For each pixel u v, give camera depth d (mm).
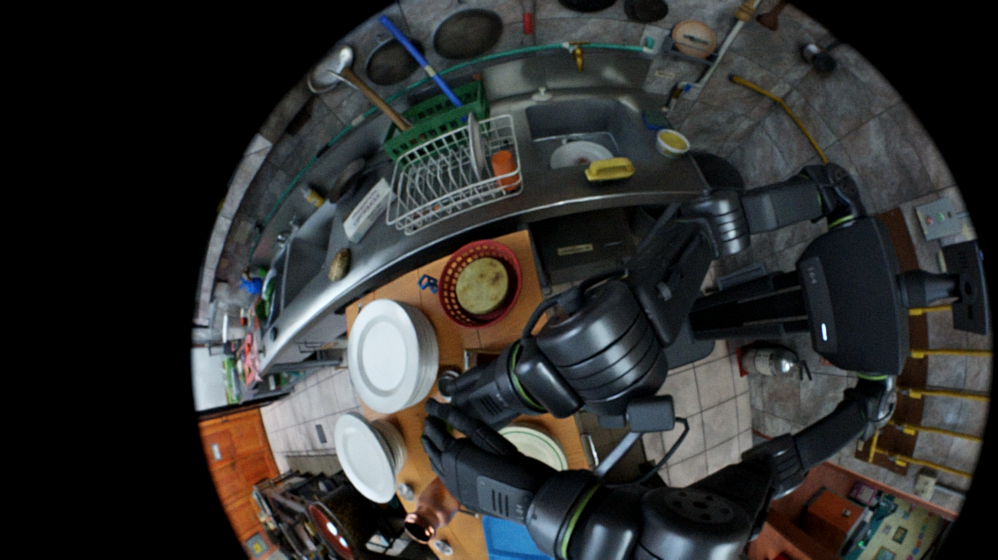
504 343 488
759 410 1454
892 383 166
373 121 253
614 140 689
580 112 553
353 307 430
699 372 1498
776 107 443
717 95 501
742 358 1332
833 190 179
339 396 1181
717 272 1504
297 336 401
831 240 232
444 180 454
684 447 1501
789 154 580
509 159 365
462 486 127
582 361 125
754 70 273
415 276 457
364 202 373
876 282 164
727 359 1524
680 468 1503
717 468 1543
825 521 1290
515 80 387
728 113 609
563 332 118
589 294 146
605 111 563
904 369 325
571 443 509
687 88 452
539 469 135
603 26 199
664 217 760
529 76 385
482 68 281
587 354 120
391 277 1241
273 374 777
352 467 313
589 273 1282
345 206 398
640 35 235
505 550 491
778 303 589
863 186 298
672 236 203
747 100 480
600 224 1068
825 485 1828
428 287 463
